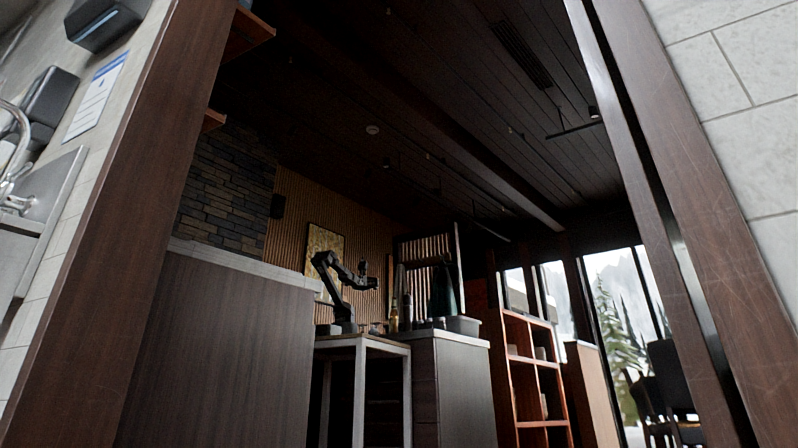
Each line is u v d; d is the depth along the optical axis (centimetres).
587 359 537.5
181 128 110.8
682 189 33.4
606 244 640.3
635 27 42.5
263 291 128.1
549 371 403.1
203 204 412.4
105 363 79.8
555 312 1088.1
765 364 26.1
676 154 34.9
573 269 647.2
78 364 76.5
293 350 128.7
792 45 35.1
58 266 86.2
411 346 223.8
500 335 341.4
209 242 401.9
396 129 487.2
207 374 106.7
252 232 443.5
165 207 100.1
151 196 98.4
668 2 43.1
